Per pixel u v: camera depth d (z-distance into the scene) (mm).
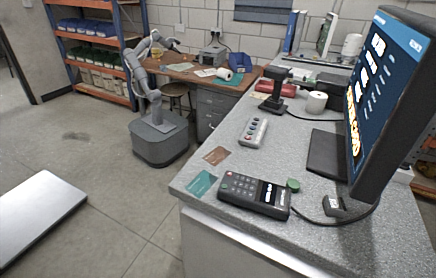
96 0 2225
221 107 1841
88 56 2741
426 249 447
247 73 1931
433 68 290
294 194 558
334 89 895
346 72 1360
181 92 2142
